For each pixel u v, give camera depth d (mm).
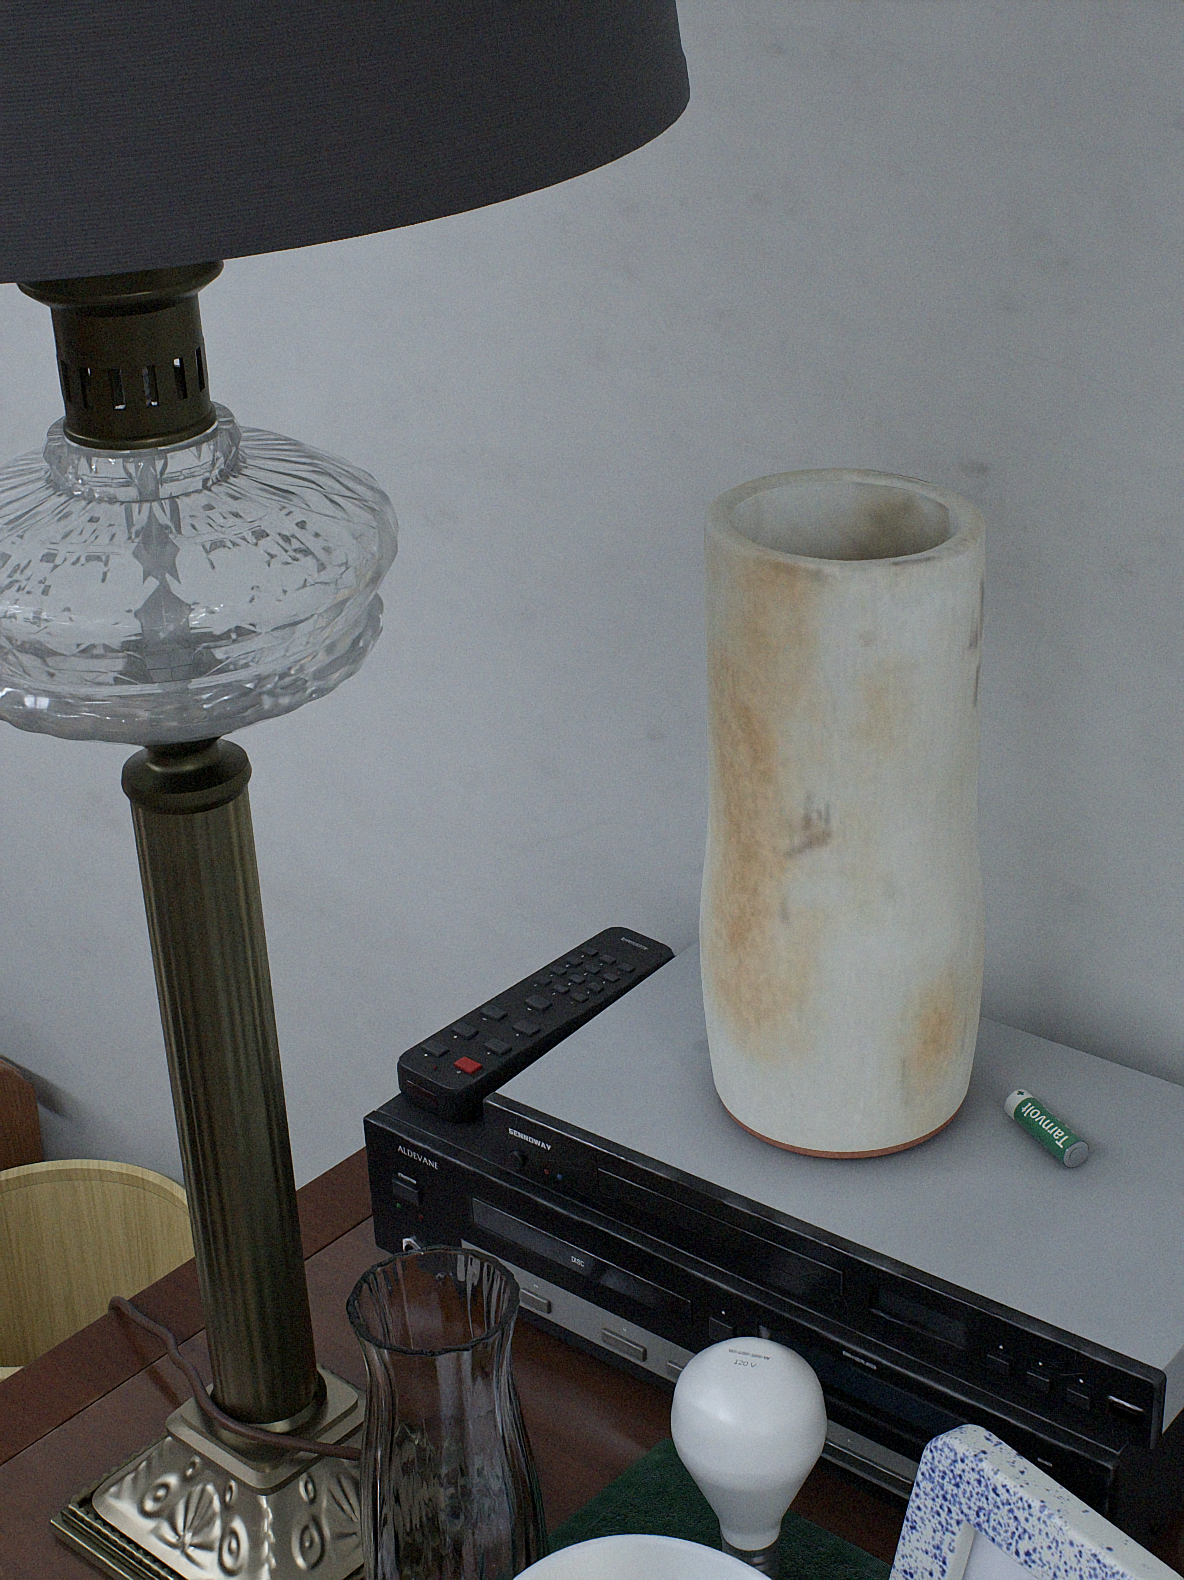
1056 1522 969
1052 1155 1167
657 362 1294
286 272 1462
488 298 1359
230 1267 1076
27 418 1697
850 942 1105
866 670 1047
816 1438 1058
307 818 1655
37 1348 1989
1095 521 1150
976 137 1115
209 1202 1061
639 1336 1214
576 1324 1243
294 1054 1775
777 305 1227
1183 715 1158
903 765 1072
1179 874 1195
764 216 1211
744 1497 1059
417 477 1453
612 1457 1199
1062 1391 1063
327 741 1608
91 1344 1287
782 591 1039
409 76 709
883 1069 1136
